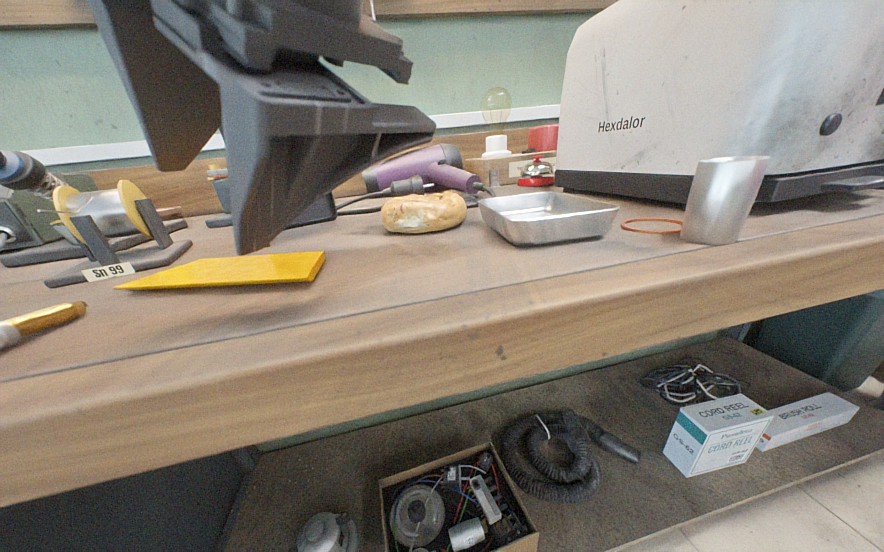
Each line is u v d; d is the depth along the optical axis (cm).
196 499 66.3
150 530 54.4
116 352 13.0
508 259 18.8
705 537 74.0
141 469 11.9
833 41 17.0
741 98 19.9
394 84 58.7
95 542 45.4
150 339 13.8
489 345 13.2
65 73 48.0
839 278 17.0
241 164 10.5
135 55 12.6
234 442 12.3
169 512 59.0
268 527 69.8
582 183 36.6
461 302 14.1
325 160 14.0
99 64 48.4
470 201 37.6
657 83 25.2
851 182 20.2
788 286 16.3
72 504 43.4
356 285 17.3
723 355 106.6
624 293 13.8
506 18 58.1
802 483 82.7
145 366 11.8
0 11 42.4
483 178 54.0
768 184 20.9
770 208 23.5
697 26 21.6
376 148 14.4
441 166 50.9
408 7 52.3
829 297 17.6
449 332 12.4
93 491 46.4
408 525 62.4
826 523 74.2
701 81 21.9
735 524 75.8
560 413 86.3
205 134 16.3
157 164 15.6
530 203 28.9
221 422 11.7
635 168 28.8
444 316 13.0
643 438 80.8
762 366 100.0
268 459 86.3
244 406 11.7
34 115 49.3
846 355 94.9
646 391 95.3
